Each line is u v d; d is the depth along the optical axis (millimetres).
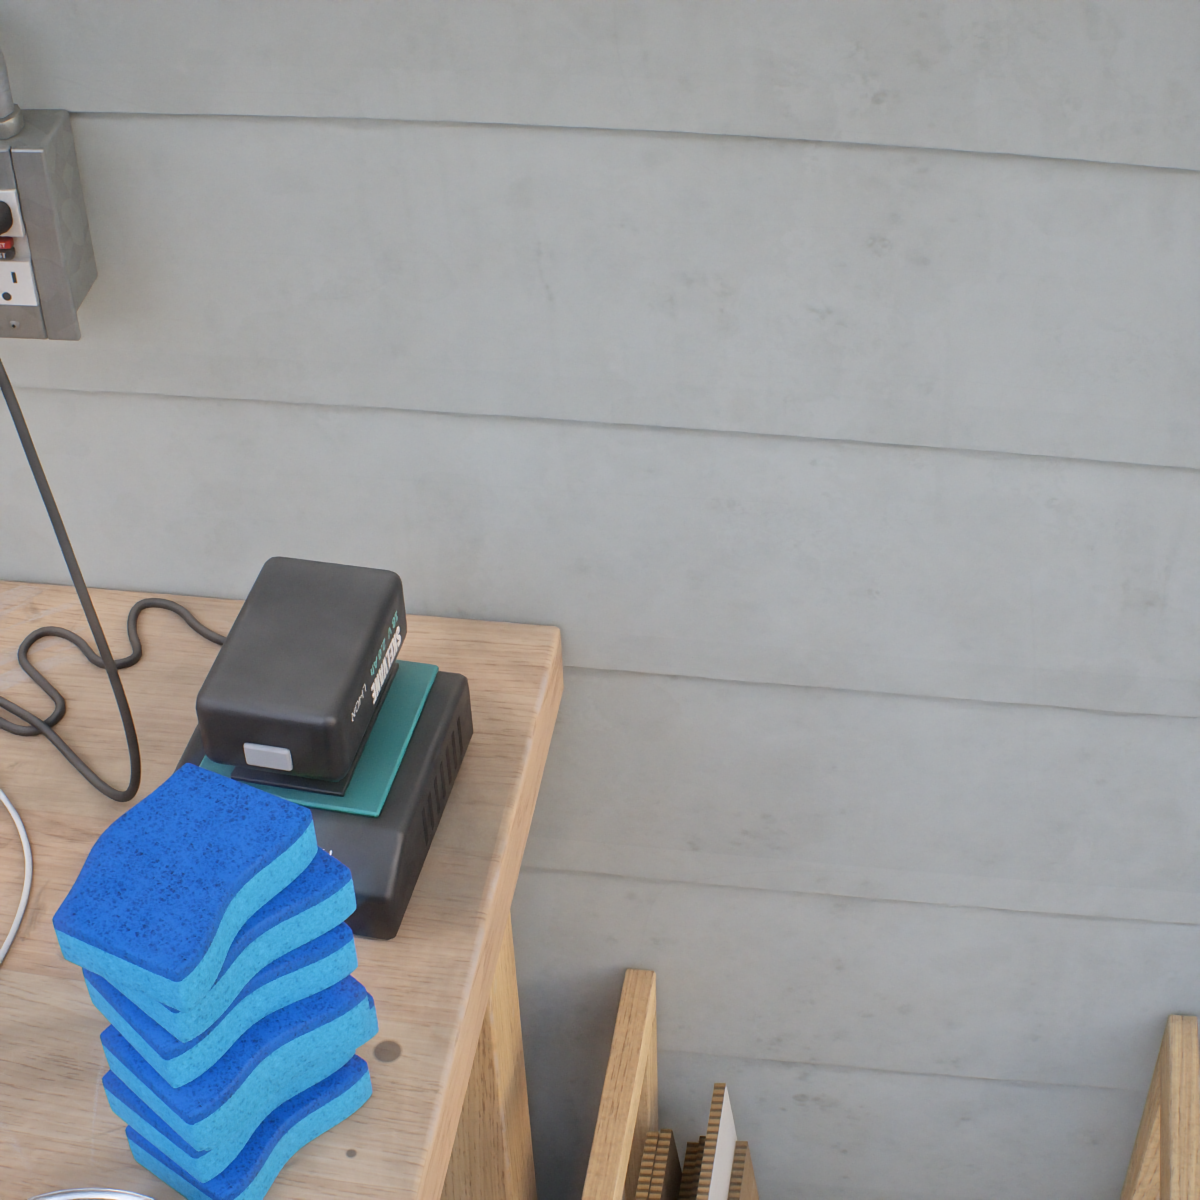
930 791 1330
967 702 1282
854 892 1395
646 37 1028
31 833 1163
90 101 1095
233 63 1069
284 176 1114
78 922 870
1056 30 991
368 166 1103
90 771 1189
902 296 1103
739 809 1364
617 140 1073
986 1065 1493
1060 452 1147
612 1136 1368
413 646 1264
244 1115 925
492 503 1236
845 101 1033
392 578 1124
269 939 911
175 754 1205
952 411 1142
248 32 1057
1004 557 1204
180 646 1270
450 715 1150
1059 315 1095
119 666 1254
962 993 1450
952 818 1342
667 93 1045
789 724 1314
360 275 1146
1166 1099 1382
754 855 1388
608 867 1415
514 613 1284
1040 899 1374
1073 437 1140
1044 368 1116
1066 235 1066
